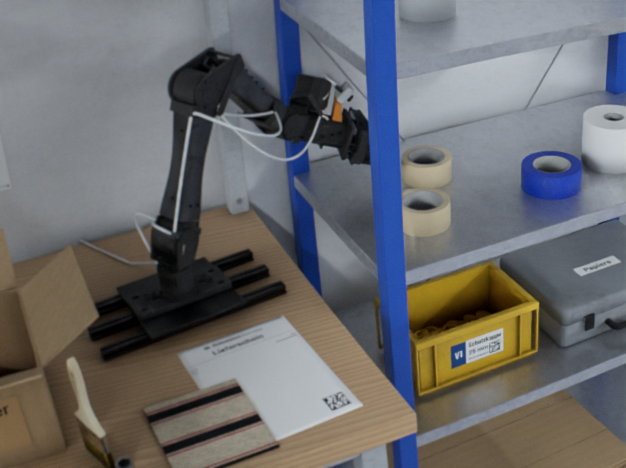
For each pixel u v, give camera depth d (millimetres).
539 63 2476
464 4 1908
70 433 1422
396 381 1895
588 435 2592
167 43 1899
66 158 1857
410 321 2238
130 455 1396
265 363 1624
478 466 2469
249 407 1517
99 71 1834
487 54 1724
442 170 2084
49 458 1367
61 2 1734
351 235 1910
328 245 2321
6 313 1484
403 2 1805
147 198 2000
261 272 1839
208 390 1545
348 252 2362
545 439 2572
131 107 1904
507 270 2403
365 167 2163
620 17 1870
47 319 1395
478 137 2317
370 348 2242
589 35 1839
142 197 1992
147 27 1860
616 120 2216
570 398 2725
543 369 2206
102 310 1706
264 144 2120
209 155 2051
